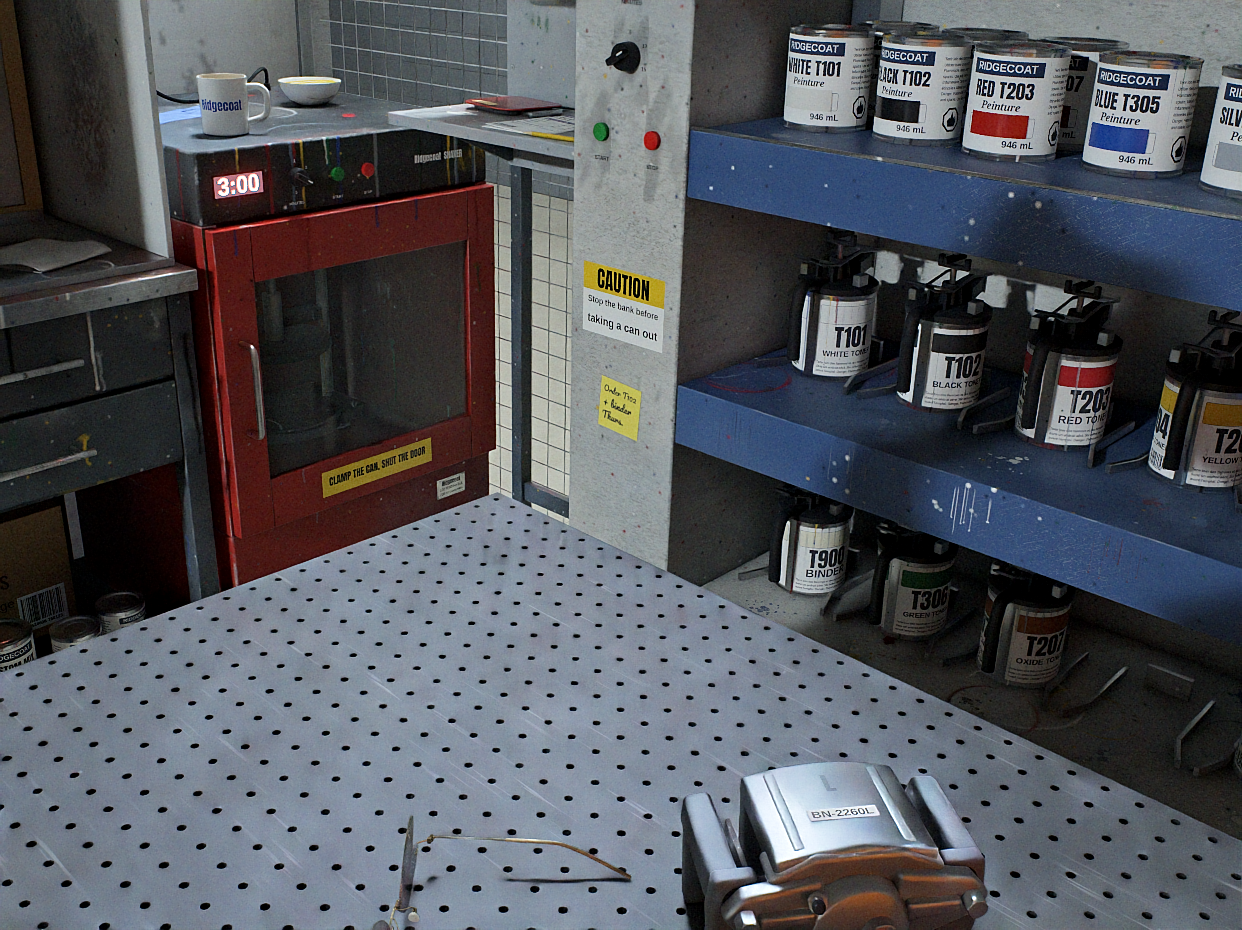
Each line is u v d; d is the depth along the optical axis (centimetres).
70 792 86.6
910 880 69.5
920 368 167.4
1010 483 148.2
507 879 80.1
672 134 164.0
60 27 212.2
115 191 214.7
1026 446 158.8
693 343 175.9
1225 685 173.2
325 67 290.0
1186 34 157.1
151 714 95.1
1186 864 83.1
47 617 244.4
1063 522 142.2
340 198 227.6
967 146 150.8
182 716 95.0
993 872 81.9
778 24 169.6
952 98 154.6
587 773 90.1
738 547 199.4
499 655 104.0
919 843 70.4
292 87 250.4
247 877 79.5
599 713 96.9
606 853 82.5
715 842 72.5
